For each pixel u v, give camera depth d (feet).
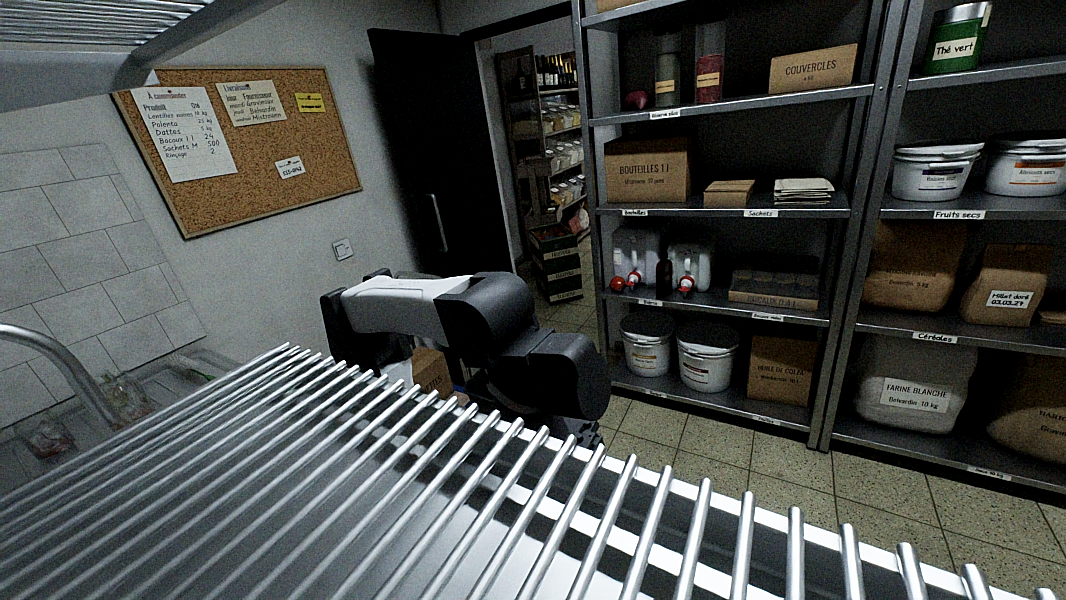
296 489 0.883
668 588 0.776
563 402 1.088
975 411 5.550
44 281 3.814
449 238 7.384
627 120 5.234
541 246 10.493
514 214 13.923
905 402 5.222
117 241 4.209
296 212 5.757
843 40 4.978
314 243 6.025
